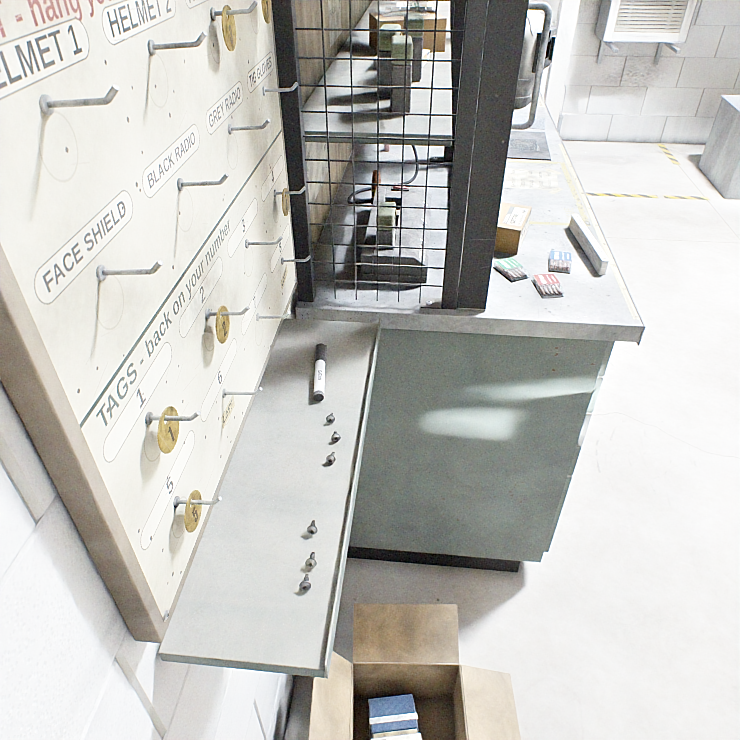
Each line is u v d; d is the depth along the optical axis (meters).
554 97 3.419
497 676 1.367
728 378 2.437
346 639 1.598
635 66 4.345
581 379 1.257
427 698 1.472
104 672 0.535
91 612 0.507
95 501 0.444
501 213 1.384
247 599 0.687
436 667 1.368
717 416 2.263
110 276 0.443
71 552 0.471
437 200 1.593
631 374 2.459
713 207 3.727
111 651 0.546
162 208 0.523
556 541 1.834
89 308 0.418
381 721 1.336
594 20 4.192
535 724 1.435
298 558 0.729
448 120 1.062
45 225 0.364
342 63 1.407
